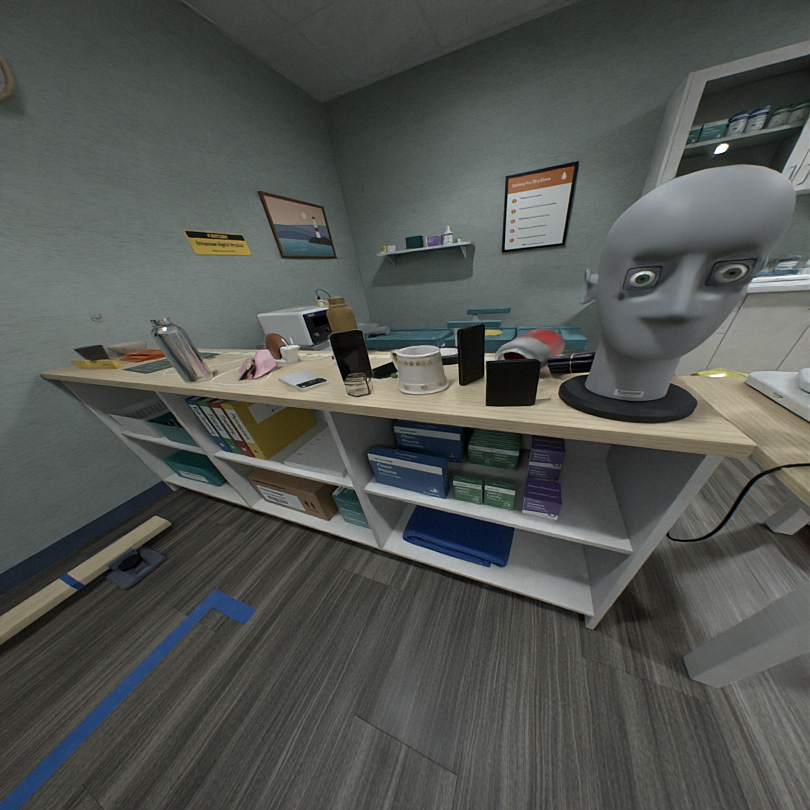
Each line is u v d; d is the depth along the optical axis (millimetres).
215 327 1621
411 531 949
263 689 729
